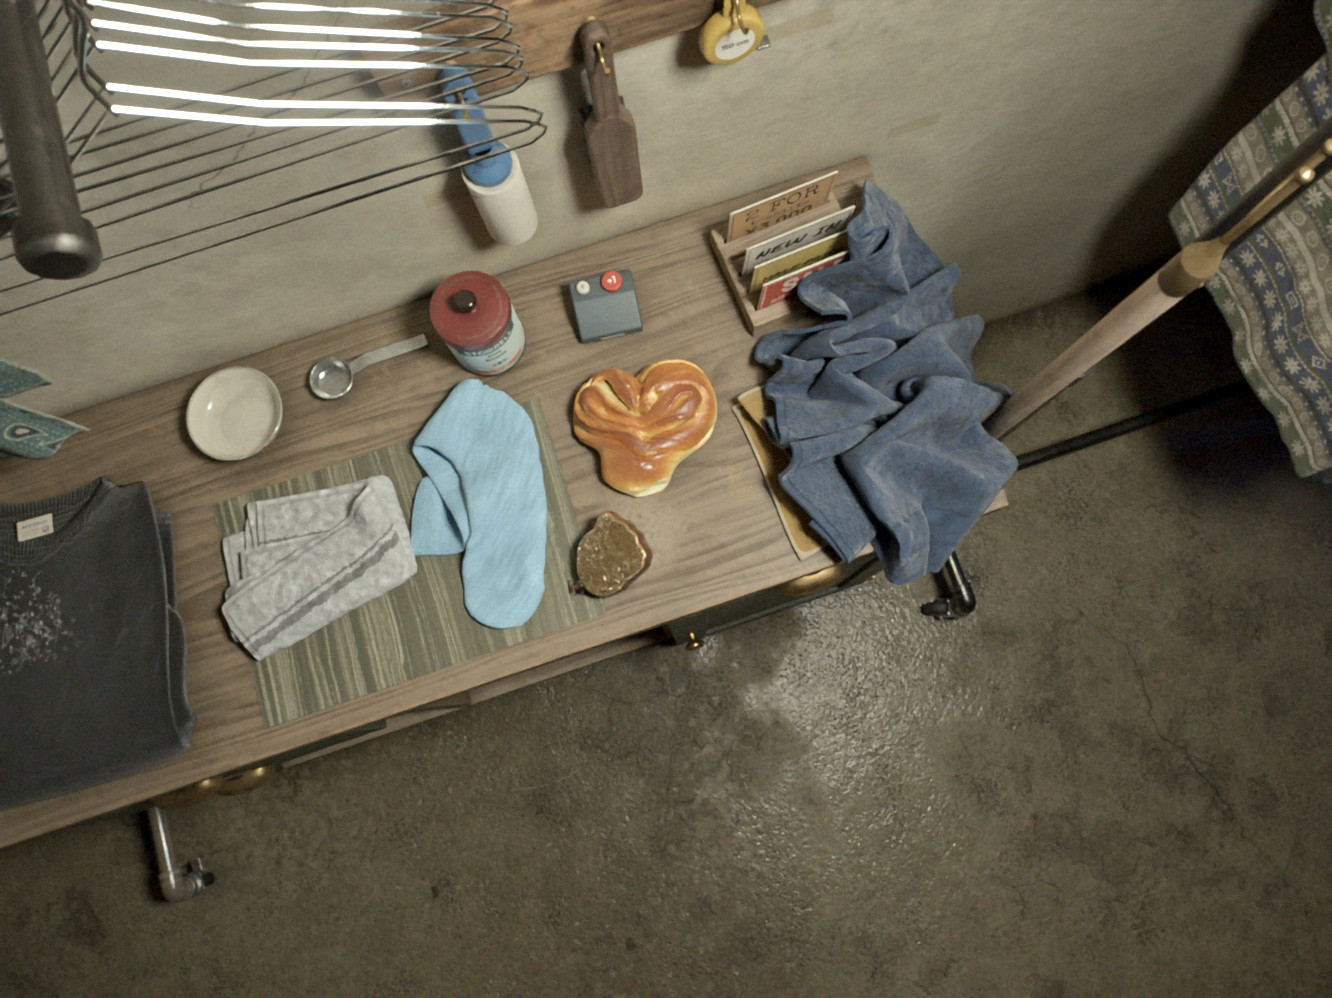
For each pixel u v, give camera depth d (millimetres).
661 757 1712
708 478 968
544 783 1710
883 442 890
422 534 953
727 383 987
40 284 786
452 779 1716
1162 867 1651
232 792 1154
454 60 666
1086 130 1161
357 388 998
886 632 1743
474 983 1649
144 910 1689
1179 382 1817
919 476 930
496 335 909
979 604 1747
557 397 989
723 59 734
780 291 940
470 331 907
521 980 1648
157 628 916
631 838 1687
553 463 975
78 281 799
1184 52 1051
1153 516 1769
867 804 1686
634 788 1703
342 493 955
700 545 955
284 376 1003
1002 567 1759
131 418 999
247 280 879
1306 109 913
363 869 1691
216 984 1661
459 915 1671
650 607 944
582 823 1695
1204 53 1069
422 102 586
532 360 998
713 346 995
